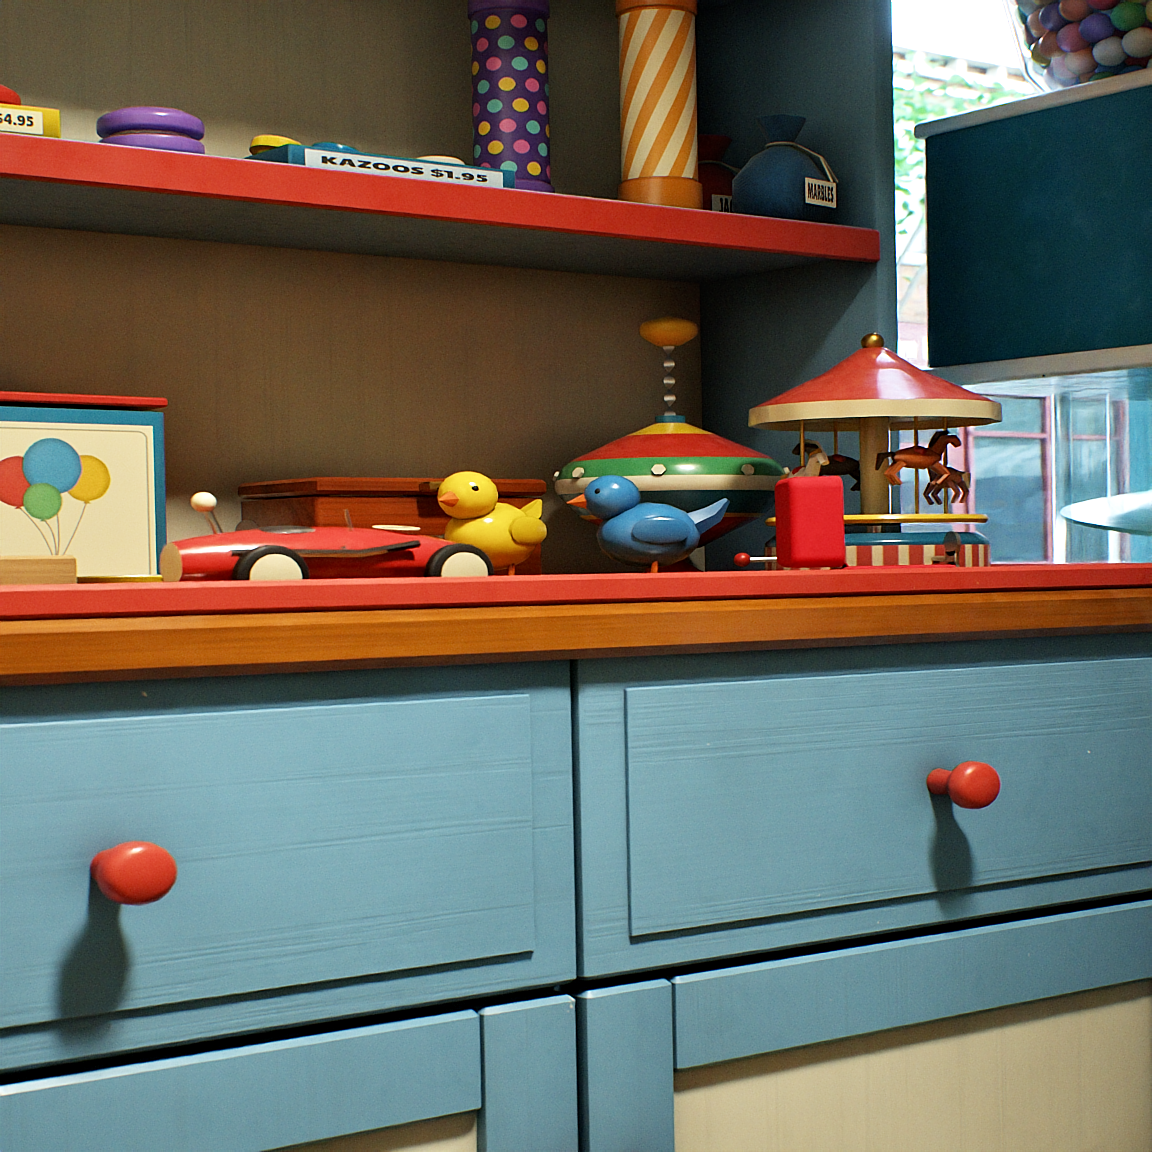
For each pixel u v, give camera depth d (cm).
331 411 134.1
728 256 138.0
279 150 114.7
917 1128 106.0
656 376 149.4
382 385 136.3
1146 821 114.7
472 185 118.6
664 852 95.2
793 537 110.7
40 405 108.3
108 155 105.7
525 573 125.9
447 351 139.1
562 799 92.1
